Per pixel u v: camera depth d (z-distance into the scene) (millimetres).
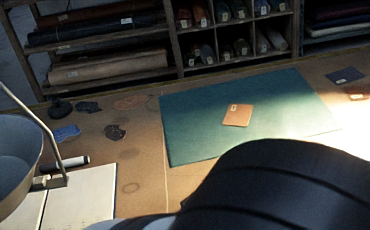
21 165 646
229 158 101
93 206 849
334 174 82
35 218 835
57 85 2771
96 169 947
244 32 2979
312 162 86
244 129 1001
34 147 622
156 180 897
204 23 2520
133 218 144
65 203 868
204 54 2690
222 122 1039
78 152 1024
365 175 83
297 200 78
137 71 2751
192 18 2697
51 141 548
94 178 921
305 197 78
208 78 1241
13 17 4749
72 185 913
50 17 2758
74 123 1139
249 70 1244
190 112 1098
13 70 3482
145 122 1091
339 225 73
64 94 2990
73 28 2538
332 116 994
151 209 828
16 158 662
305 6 3008
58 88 2756
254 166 91
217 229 77
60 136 1092
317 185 80
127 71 2743
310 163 86
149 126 1073
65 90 2729
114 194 876
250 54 2762
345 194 80
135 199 858
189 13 2635
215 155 935
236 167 94
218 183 92
